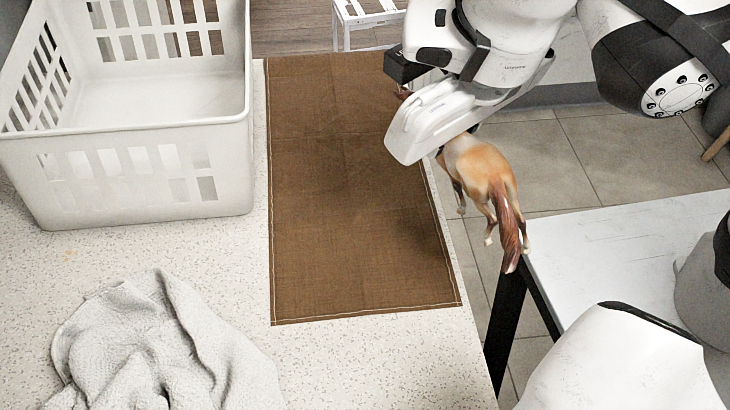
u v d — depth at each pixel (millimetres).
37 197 828
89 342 696
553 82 2491
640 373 440
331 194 926
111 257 848
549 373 468
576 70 2465
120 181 826
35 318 783
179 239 870
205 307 766
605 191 2247
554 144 2416
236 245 863
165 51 1090
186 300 752
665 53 490
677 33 483
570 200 2217
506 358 1190
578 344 463
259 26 2972
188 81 1109
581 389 447
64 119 1008
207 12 3056
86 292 810
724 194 1028
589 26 551
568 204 2204
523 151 2389
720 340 829
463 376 732
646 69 500
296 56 1156
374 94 1087
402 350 754
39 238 870
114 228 883
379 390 720
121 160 801
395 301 800
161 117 1043
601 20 533
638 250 949
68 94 1036
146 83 1105
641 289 901
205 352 725
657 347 442
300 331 772
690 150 2394
